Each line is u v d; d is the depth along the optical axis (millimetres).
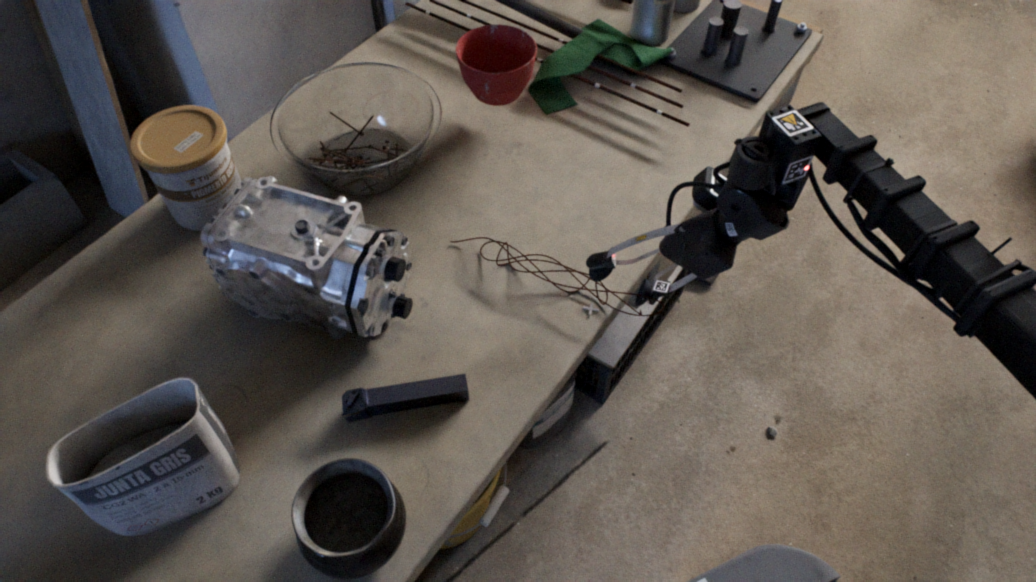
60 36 1712
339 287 925
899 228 712
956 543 1555
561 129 1274
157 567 840
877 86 2440
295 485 898
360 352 1010
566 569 1525
